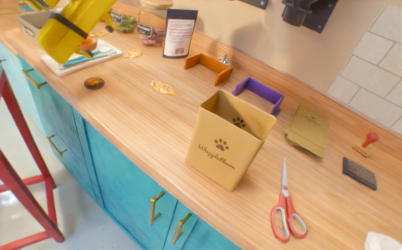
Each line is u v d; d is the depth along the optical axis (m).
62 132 0.862
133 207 0.740
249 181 0.443
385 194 0.484
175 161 0.446
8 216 1.026
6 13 1.199
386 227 0.410
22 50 0.657
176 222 0.550
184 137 0.502
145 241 0.891
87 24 0.422
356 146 0.588
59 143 1.007
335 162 0.538
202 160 0.414
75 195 1.212
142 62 0.724
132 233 0.965
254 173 0.461
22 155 1.316
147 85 0.627
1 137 1.378
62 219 1.090
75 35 0.414
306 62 0.676
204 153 0.400
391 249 0.352
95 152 0.712
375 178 0.507
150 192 0.575
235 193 0.415
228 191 0.416
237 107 0.401
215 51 0.854
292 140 0.540
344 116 0.660
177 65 0.753
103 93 0.563
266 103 0.683
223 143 0.361
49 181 1.099
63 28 0.392
